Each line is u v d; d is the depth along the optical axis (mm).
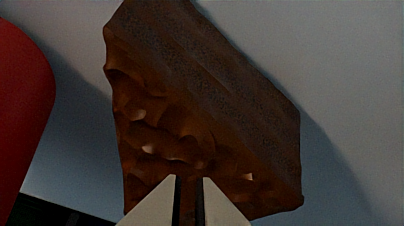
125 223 109
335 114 243
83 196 318
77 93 262
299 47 222
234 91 193
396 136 245
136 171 186
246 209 191
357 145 253
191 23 196
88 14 230
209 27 208
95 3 225
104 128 276
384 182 266
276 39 222
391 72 223
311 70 229
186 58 178
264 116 202
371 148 253
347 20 210
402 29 208
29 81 217
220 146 172
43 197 326
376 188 270
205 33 202
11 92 201
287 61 228
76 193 317
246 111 193
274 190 183
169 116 166
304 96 239
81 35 238
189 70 176
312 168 268
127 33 158
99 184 308
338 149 257
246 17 217
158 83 160
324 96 237
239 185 182
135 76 157
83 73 253
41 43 245
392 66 220
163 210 119
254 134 187
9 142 191
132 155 183
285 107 224
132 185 195
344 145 254
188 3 204
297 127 222
